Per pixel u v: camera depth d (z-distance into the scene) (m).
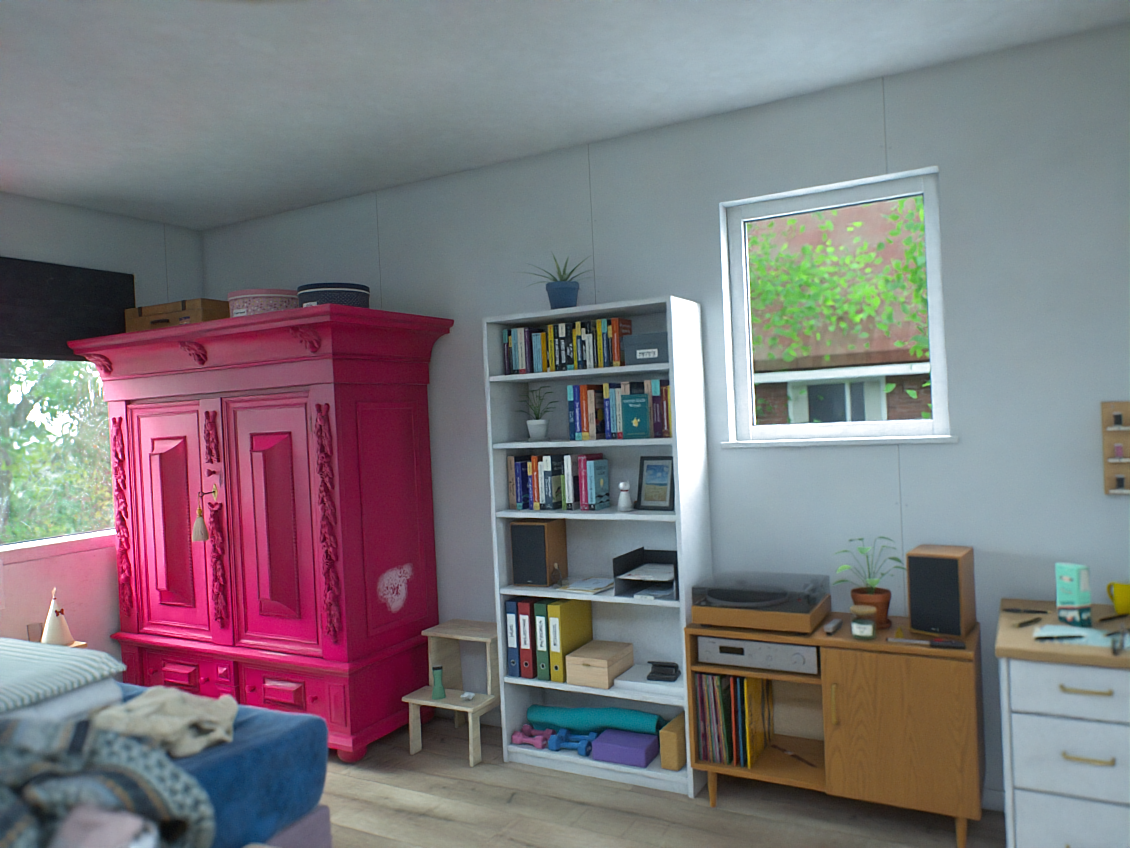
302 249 4.359
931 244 2.981
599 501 3.340
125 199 4.040
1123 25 2.609
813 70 2.871
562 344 3.366
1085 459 2.699
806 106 3.087
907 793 2.591
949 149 2.860
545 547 3.396
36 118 2.972
